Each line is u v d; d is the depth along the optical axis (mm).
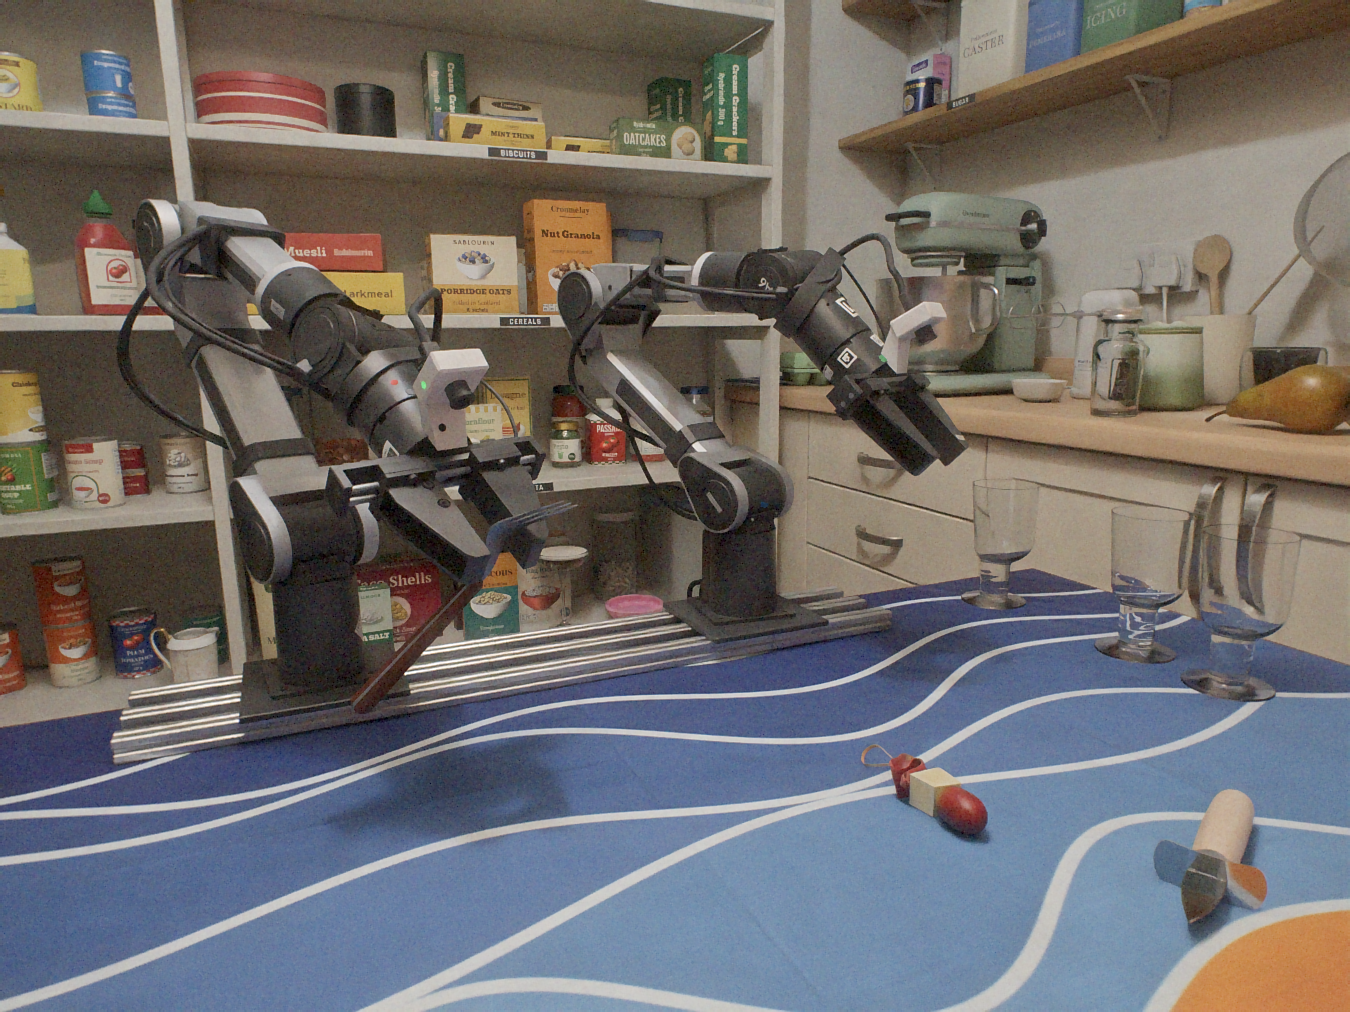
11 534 1313
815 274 797
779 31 1662
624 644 866
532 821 580
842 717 731
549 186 1779
